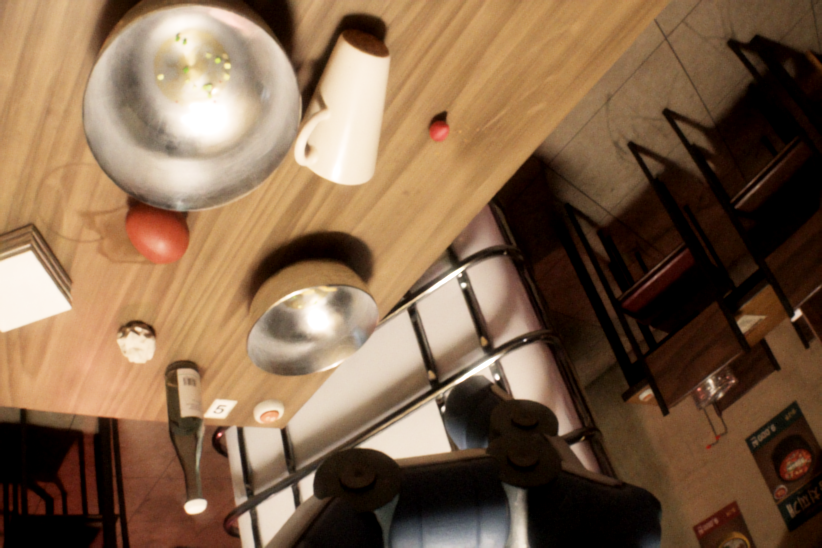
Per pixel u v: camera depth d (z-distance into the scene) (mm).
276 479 1360
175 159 540
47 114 476
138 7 399
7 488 2041
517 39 640
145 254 583
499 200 1550
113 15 442
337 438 1331
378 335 1385
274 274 732
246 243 715
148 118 511
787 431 3250
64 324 683
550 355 1287
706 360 1813
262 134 552
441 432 1231
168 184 528
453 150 738
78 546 1893
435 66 626
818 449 3092
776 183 1871
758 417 3402
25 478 1707
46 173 519
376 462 88
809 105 1804
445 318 1326
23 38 417
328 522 75
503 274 1349
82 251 611
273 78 525
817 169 2235
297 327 858
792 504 3142
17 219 540
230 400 984
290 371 837
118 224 606
